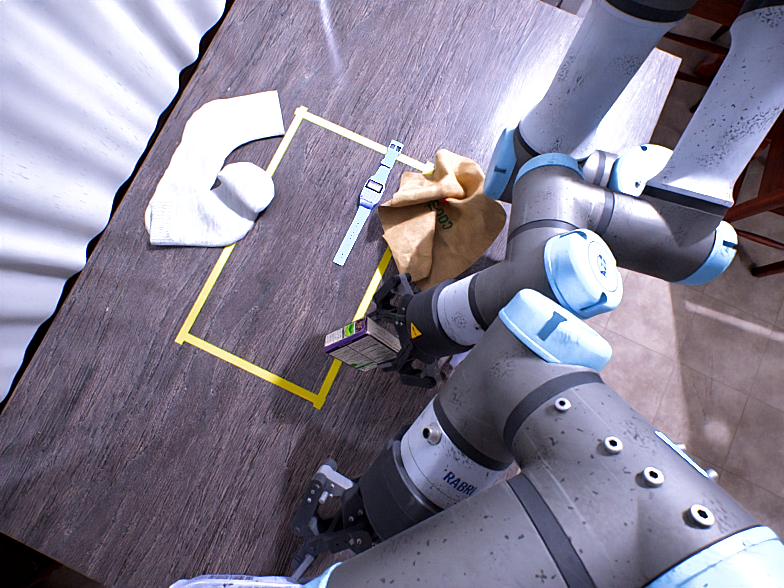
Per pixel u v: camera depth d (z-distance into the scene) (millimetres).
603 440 137
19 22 391
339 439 547
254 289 572
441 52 620
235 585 267
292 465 542
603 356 175
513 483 144
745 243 1384
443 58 619
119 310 568
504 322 194
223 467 542
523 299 192
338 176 594
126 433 547
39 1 400
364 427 549
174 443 545
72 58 452
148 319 567
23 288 512
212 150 587
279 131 595
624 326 1347
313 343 563
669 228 275
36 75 419
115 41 487
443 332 316
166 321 566
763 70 232
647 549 110
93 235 577
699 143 260
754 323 1349
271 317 567
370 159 598
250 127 595
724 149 252
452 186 538
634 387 1321
